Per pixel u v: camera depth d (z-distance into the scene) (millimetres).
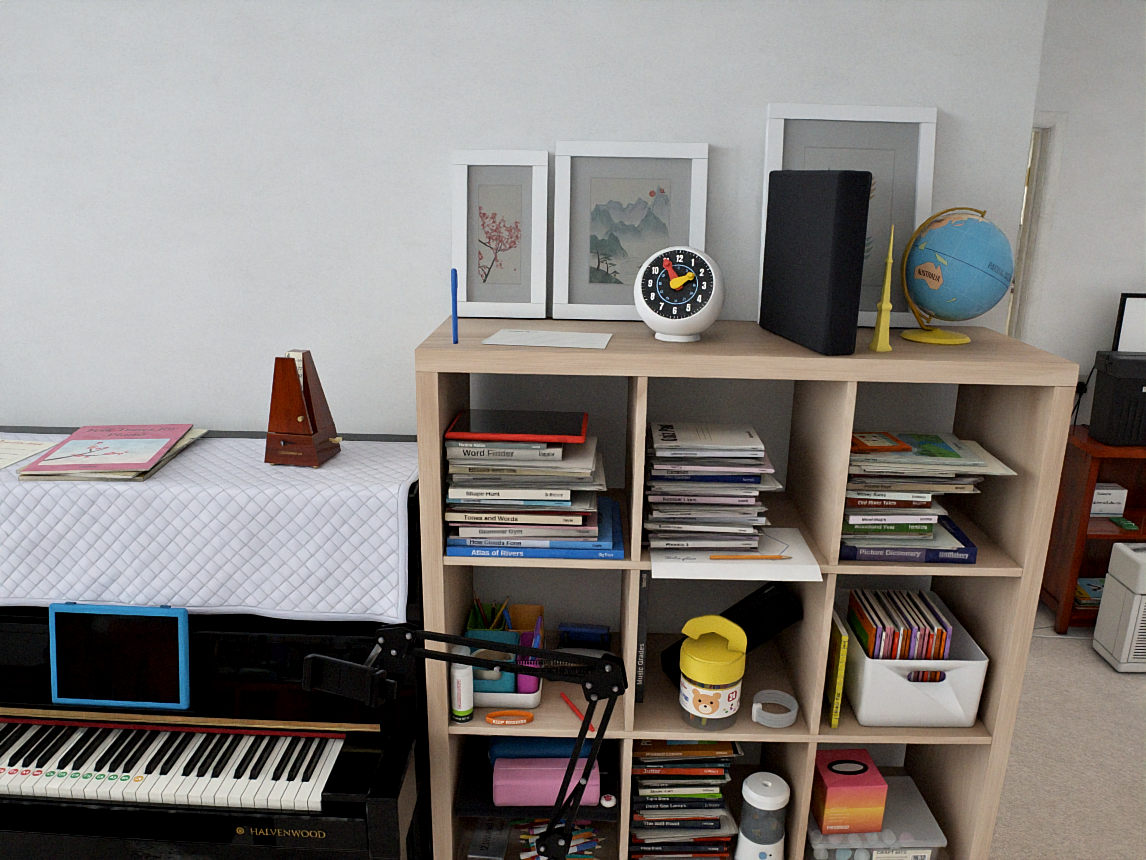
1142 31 3315
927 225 1616
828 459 1596
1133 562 3210
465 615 1900
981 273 1545
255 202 1818
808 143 1739
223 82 1754
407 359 1904
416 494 1576
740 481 1596
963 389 1848
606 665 1265
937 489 1554
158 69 1749
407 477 1644
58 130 1785
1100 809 2558
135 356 1913
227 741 1662
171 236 1841
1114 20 3307
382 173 1798
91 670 1599
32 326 1899
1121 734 2918
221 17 1720
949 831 1847
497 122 1767
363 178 1802
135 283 1869
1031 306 3601
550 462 1544
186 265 1857
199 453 1765
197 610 1630
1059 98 3391
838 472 1529
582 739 1319
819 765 1815
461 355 1482
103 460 1634
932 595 1932
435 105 1760
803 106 1718
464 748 1922
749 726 1697
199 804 1517
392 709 1648
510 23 1715
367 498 1561
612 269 1791
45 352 1914
